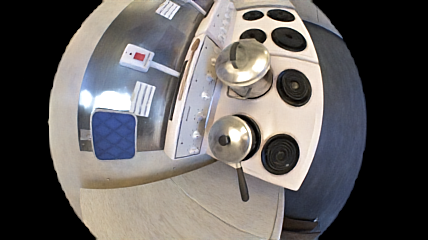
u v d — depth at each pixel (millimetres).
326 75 510
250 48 263
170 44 339
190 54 371
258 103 406
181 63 417
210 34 363
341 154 322
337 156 378
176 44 360
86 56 86
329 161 472
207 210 309
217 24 368
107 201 144
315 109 238
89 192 102
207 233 191
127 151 289
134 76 279
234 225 232
